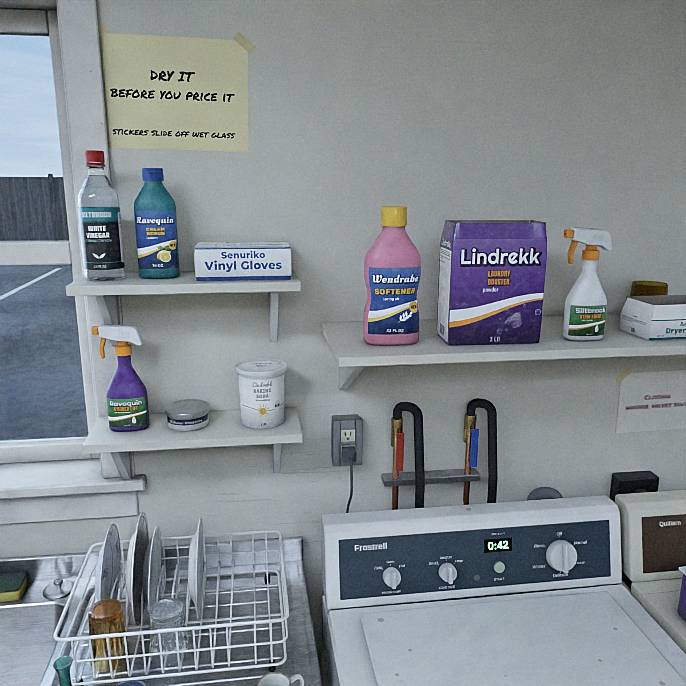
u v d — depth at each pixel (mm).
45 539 1519
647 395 1656
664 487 1735
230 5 1300
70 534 1525
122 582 1478
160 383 1468
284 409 1506
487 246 1242
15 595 1439
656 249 1563
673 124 1493
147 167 1352
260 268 1291
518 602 1401
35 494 1453
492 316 1277
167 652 1191
